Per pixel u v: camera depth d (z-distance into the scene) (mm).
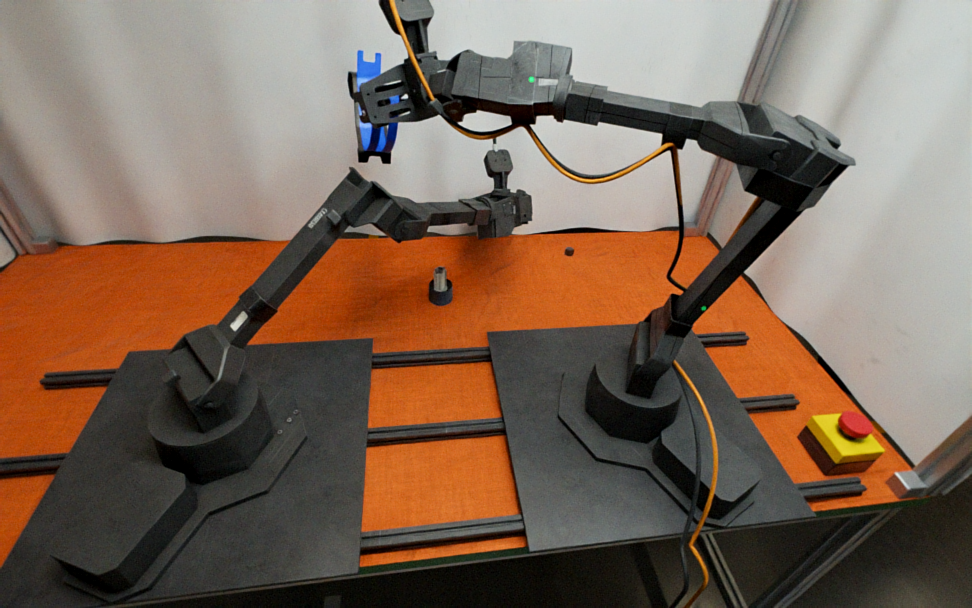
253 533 574
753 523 621
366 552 583
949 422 686
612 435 696
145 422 680
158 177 980
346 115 963
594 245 1156
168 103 905
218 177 1003
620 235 1198
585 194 1158
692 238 1208
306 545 567
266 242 1082
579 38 927
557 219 1178
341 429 691
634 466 666
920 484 679
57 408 720
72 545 501
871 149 779
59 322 855
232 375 566
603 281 1047
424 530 595
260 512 593
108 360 796
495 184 942
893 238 758
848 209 826
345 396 736
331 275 1005
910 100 718
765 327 962
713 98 1045
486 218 792
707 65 993
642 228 1214
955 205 665
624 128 1058
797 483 676
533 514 612
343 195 606
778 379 855
